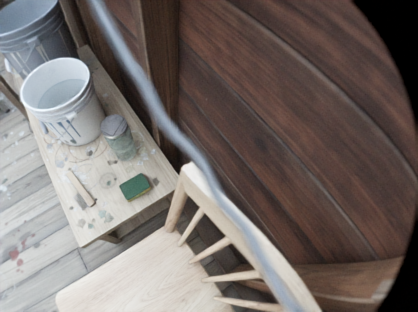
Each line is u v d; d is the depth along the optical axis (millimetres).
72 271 1033
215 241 1059
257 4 256
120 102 925
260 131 395
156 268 631
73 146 838
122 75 1146
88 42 1501
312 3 196
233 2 288
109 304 589
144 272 626
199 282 615
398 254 238
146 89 126
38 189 1206
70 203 745
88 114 729
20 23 776
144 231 1115
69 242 1090
